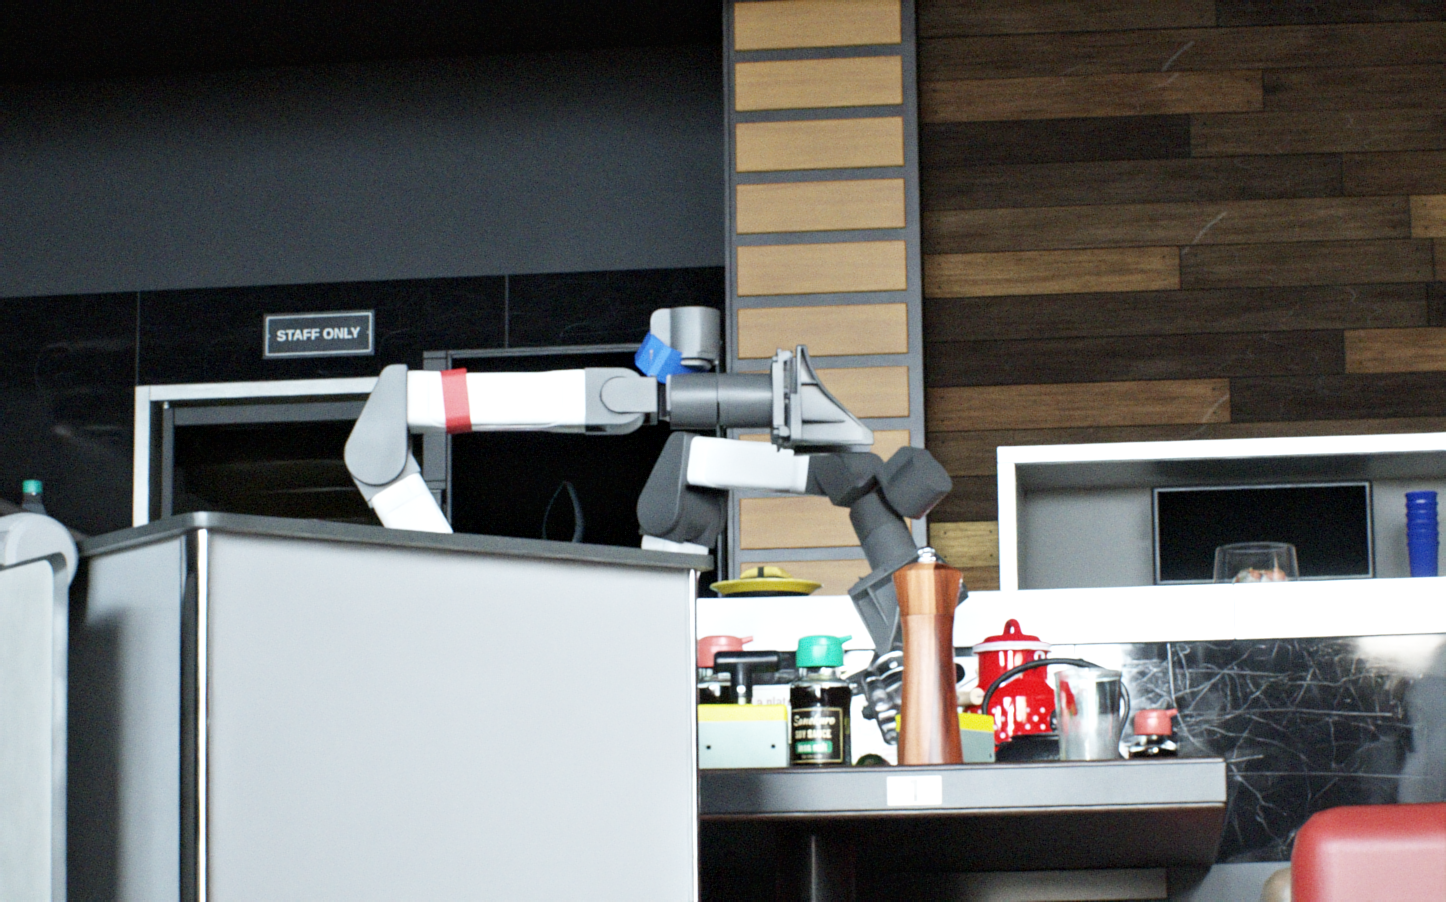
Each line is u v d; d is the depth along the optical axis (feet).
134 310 29.160
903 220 24.407
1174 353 24.346
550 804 8.138
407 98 29.169
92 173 29.444
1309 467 24.645
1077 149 24.676
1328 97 24.493
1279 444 24.065
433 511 11.159
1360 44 24.526
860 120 24.561
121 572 7.987
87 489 28.967
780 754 10.371
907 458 12.364
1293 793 14.087
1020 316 24.526
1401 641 14.125
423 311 28.820
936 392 24.521
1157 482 25.287
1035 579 25.520
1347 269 24.277
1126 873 13.964
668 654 8.407
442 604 8.031
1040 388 24.429
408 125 29.130
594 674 8.266
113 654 7.987
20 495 29.039
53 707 7.481
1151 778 9.552
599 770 8.237
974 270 24.618
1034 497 25.615
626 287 28.623
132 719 7.879
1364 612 14.099
